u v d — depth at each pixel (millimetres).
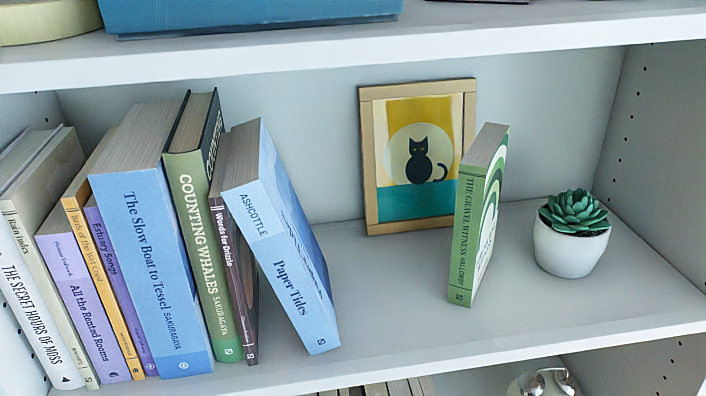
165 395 464
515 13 361
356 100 617
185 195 391
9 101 462
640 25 338
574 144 702
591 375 805
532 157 702
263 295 577
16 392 424
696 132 543
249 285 500
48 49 315
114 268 413
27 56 302
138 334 453
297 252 443
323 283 528
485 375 877
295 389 474
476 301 557
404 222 668
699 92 533
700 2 373
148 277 414
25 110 489
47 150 434
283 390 472
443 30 323
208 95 494
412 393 614
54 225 397
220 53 304
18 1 384
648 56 602
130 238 392
